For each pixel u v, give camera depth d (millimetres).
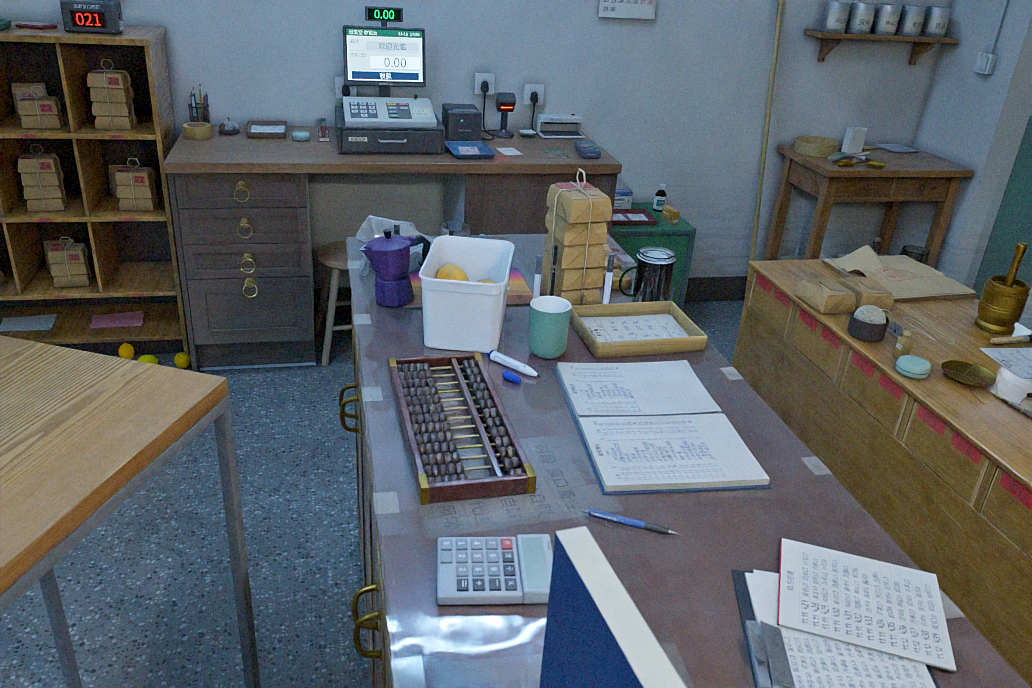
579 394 1479
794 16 3819
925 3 3930
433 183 3802
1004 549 1587
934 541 1772
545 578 1040
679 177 4056
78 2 2931
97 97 3088
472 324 1593
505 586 1026
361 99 3317
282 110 3517
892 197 3862
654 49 3746
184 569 2398
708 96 3902
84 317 3582
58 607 1832
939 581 1762
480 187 3273
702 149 4016
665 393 1502
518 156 3321
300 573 2413
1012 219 3985
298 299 3317
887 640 998
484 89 3599
